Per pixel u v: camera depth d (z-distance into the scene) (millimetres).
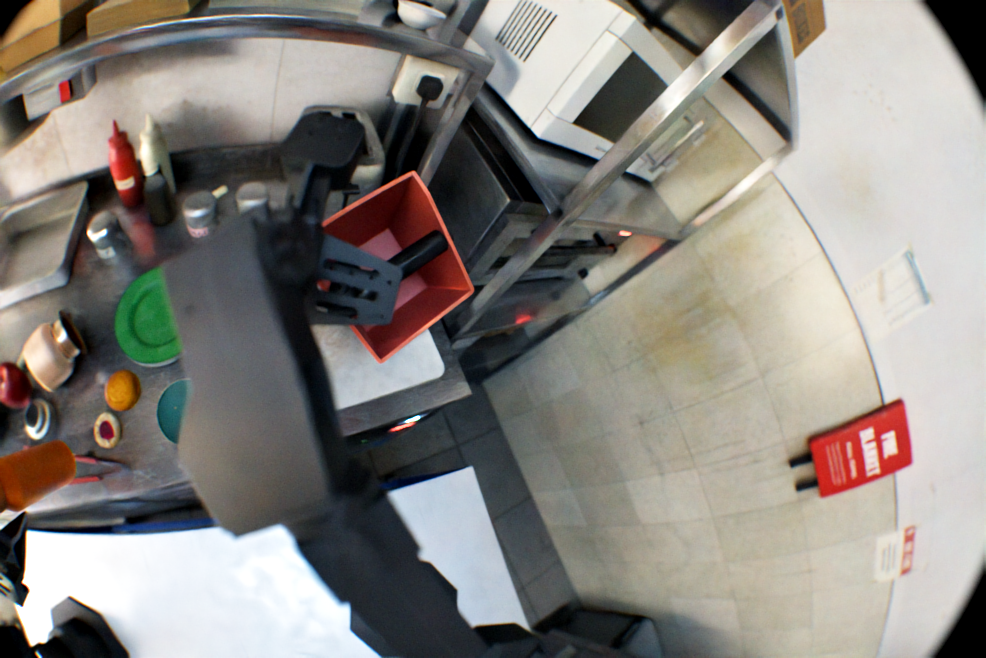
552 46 380
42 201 226
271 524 95
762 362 625
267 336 92
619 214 505
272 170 636
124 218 399
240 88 438
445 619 124
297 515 94
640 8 521
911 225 229
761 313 612
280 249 105
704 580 770
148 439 318
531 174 431
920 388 246
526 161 432
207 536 357
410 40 297
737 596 651
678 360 831
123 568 233
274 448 93
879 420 332
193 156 485
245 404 90
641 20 572
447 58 341
